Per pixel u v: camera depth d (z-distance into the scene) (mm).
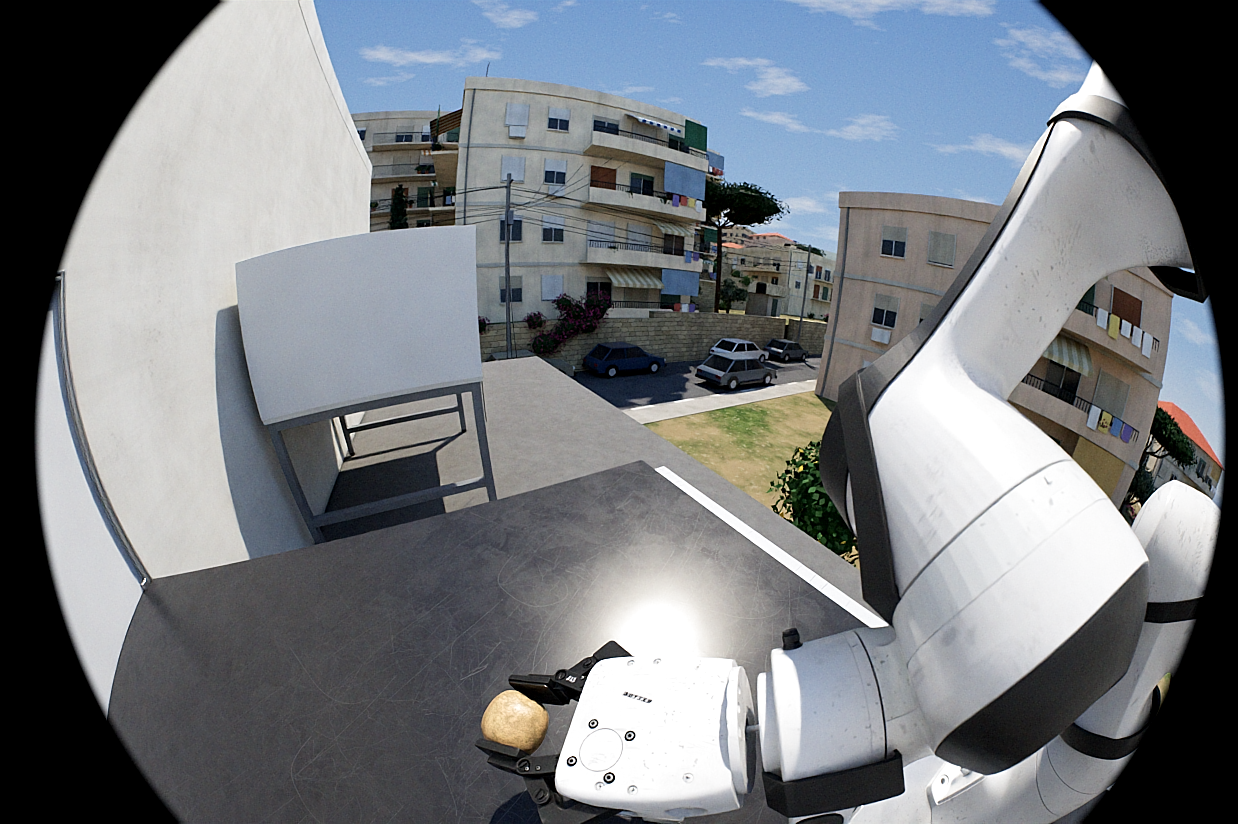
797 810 77
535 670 343
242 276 634
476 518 597
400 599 403
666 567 519
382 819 132
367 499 1652
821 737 92
